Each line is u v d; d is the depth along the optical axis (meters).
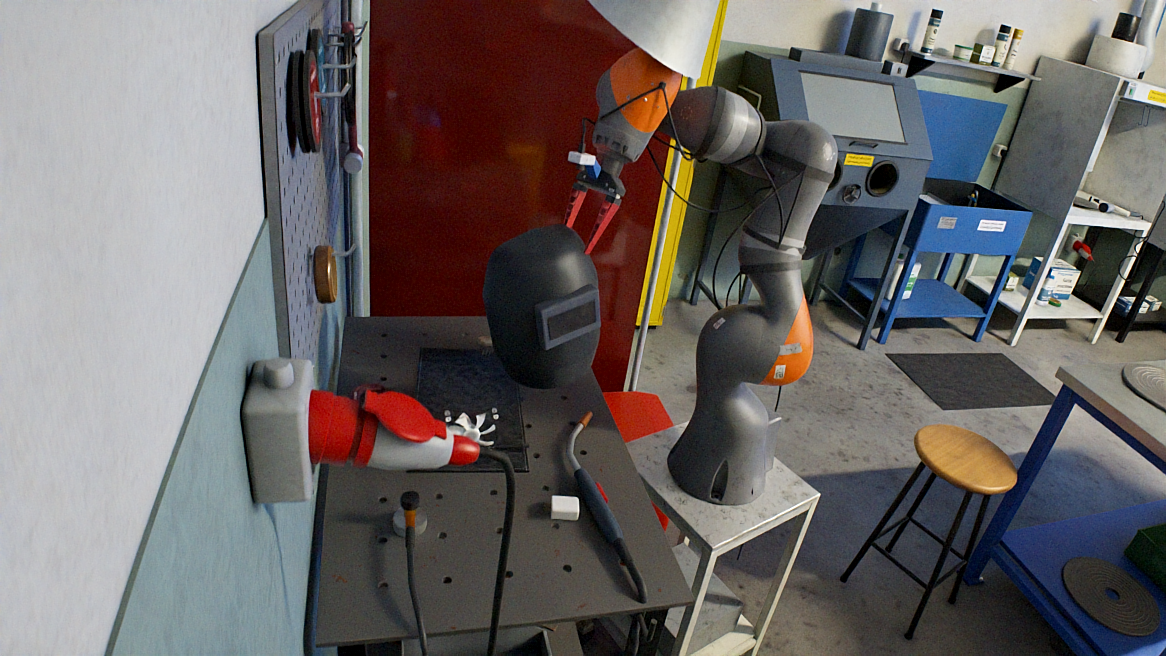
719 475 1.575
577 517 1.300
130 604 0.330
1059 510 2.885
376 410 0.688
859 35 3.499
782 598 2.292
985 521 2.768
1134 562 2.316
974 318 4.625
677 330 3.874
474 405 1.570
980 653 2.164
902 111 3.476
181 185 0.448
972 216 3.789
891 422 3.342
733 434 1.531
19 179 0.235
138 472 0.364
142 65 0.363
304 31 0.931
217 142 0.545
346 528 1.208
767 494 1.632
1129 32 3.810
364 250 3.172
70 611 0.269
